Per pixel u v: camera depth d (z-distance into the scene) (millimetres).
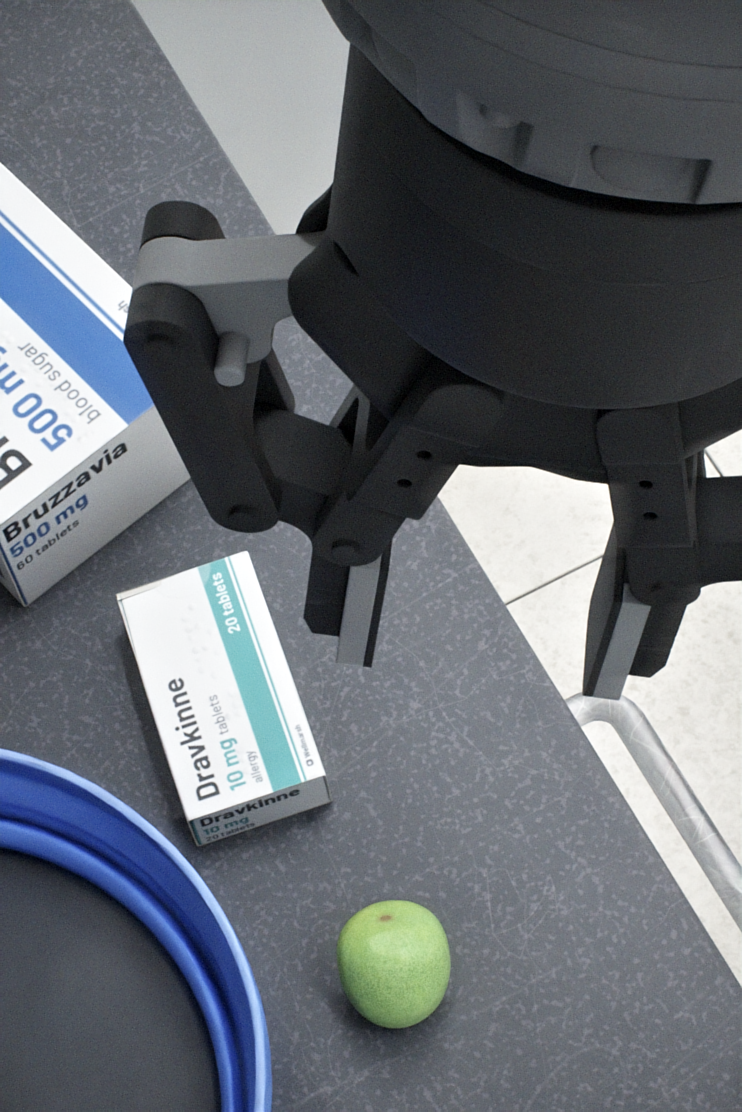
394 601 726
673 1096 656
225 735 694
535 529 1784
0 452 710
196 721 697
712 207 369
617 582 497
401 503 465
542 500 1794
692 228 369
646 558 481
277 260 441
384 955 650
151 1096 666
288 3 1440
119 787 709
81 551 736
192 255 446
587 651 528
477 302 390
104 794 670
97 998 679
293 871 693
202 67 1448
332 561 492
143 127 807
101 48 822
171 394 455
